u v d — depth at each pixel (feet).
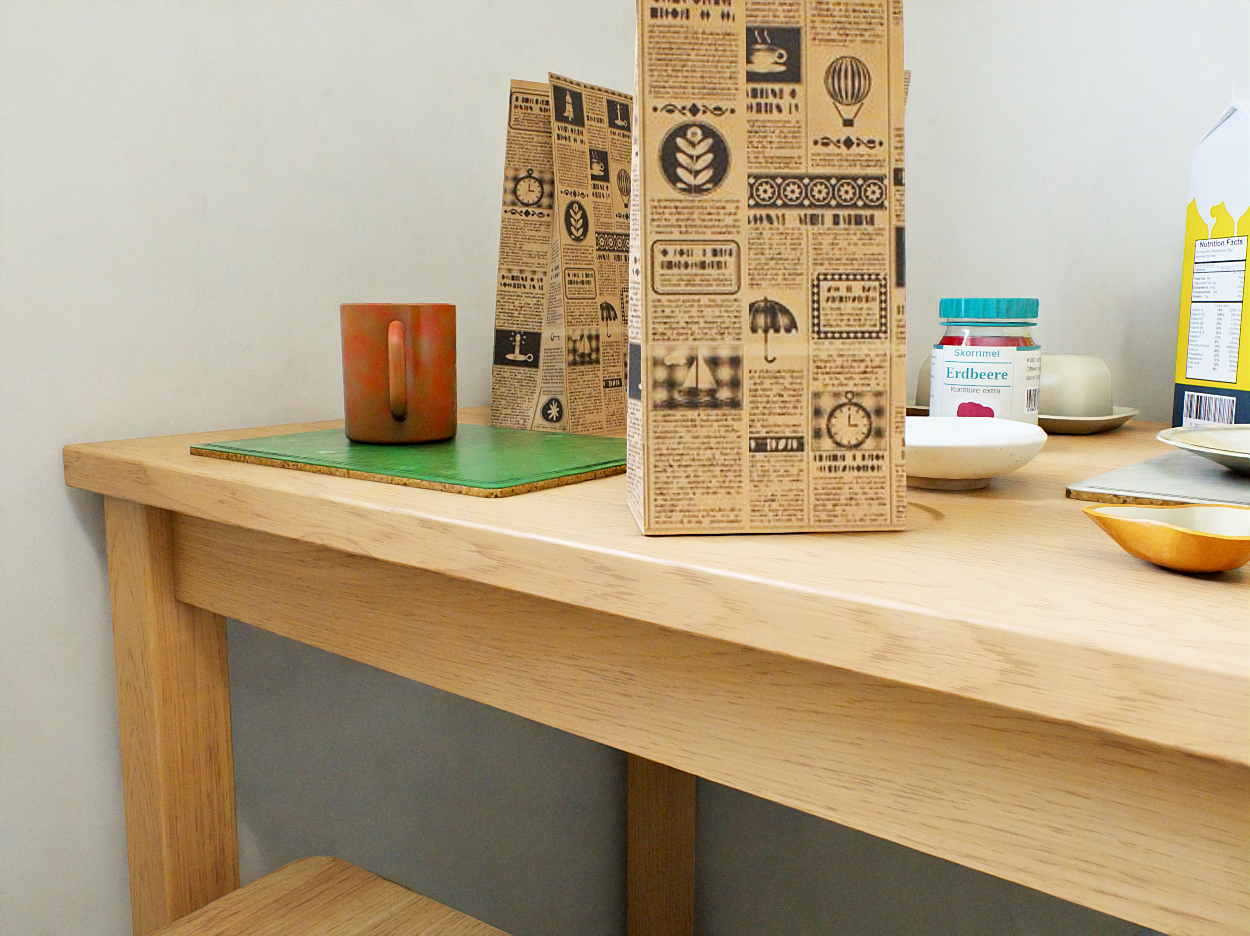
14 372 2.573
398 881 3.624
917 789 1.409
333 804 3.393
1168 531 1.357
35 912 2.725
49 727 2.710
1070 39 3.332
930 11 3.599
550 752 4.143
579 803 4.301
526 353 2.833
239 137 2.952
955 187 3.609
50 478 2.657
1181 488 1.903
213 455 2.408
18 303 2.566
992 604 1.248
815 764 1.505
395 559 1.839
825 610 1.316
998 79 3.482
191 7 2.818
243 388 3.029
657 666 1.668
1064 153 3.379
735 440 1.605
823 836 4.213
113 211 2.714
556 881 4.239
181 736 2.655
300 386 3.167
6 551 2.596
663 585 1.472
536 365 2.829
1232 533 1.454
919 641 1.241
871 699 1.438
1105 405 2.965
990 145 3.521
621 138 2.897
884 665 1.273
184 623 2.634
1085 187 3.350
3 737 2.629
